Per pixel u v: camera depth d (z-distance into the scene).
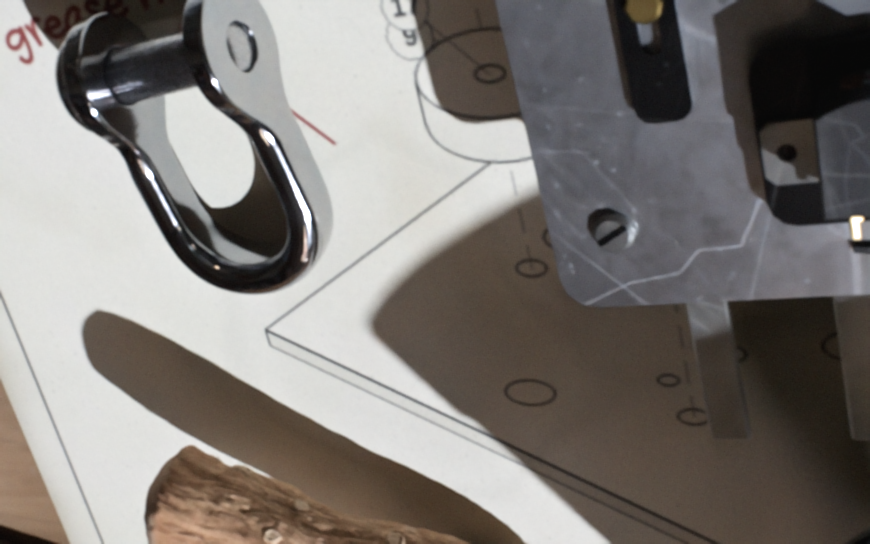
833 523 0.184
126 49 0.175
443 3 0.167
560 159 0.144
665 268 0.146
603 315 0.181
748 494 0.187
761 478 0.185
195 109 0.189
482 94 0.171
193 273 0.191
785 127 0.129
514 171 0.175
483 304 0.188
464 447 0.202
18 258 0.217
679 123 0.137
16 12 0.193
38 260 0.216
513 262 0.182
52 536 0.250
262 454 0.219
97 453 0.234
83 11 0.188
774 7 0.128
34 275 0.218
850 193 0.122
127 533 0.241
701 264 0.144
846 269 0.138
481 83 0.171
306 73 0.180
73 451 0.236
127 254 0.208
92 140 0.199
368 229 0.189
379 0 0.170
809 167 0.130
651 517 0.195
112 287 0.213
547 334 0.186
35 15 0.192
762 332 0.174
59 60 0.175
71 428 0.233
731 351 0.152
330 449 0.212
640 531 0.197
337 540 0.194
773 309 0.171
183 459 0.197
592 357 0.185
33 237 0.214
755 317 0.173
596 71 0.138
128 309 0.214
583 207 0.146
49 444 0.237
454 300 0.189
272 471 0.220
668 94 0.135
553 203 0.147
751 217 0.139
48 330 0.223
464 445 0.202
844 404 0.174
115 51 0.176
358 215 0.188
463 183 0.179
